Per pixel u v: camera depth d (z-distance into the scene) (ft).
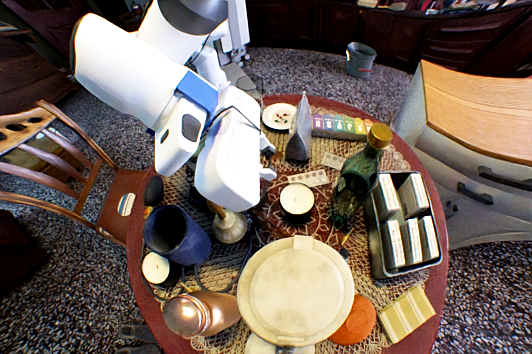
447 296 2.952
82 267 3.630
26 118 1.817
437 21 4.956
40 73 6.901
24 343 2.993
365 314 1.042
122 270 3.652
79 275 3.532
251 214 1.539
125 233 2.548
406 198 1.486
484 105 2.092
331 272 0.701
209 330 0.747
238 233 1.518
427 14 4.913
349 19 5.845
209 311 0.756
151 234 1.198
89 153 5.569
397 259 1.132
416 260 1.104
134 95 0.607
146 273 1.272
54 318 3.127
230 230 1.457
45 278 3.527
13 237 3.478
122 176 3.058
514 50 5.240
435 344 2.616
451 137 1.850
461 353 2.563
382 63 7.072
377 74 6.698
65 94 7.727
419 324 1.042
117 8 10.312
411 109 2.923
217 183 0.761
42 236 4.074
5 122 1.716
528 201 1.880
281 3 5.940
